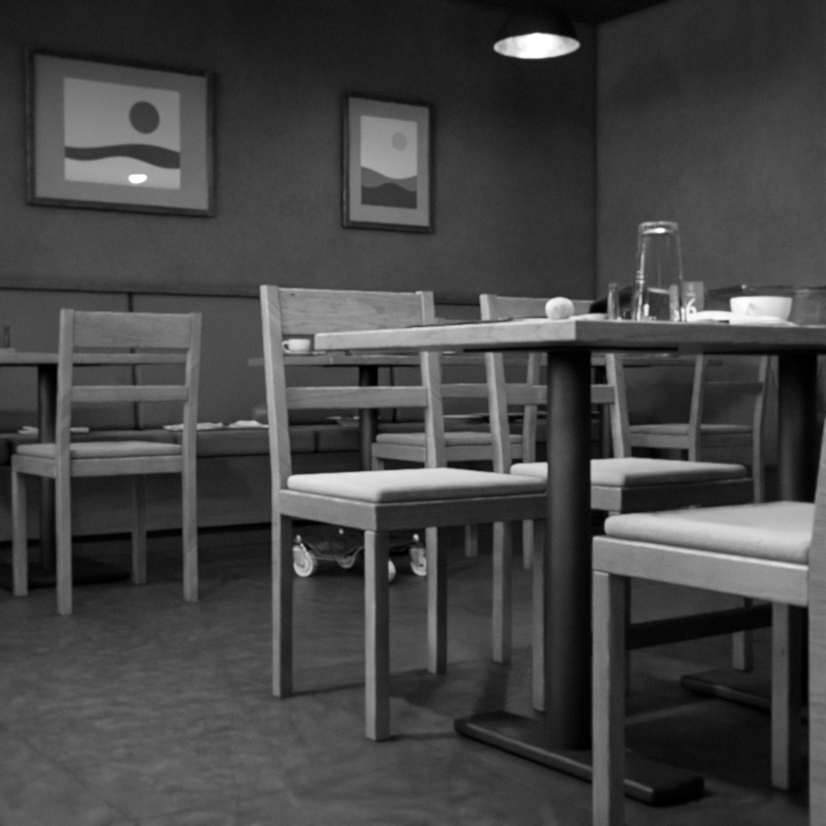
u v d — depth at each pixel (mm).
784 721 2097
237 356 5576
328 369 5820
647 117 6508
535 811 2001
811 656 1573
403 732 2451
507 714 2462
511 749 2294
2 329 5030
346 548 4447
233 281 5682
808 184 5693
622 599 1878
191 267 5571
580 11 6544
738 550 1680
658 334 1870
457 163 6331
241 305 5607
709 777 2168
